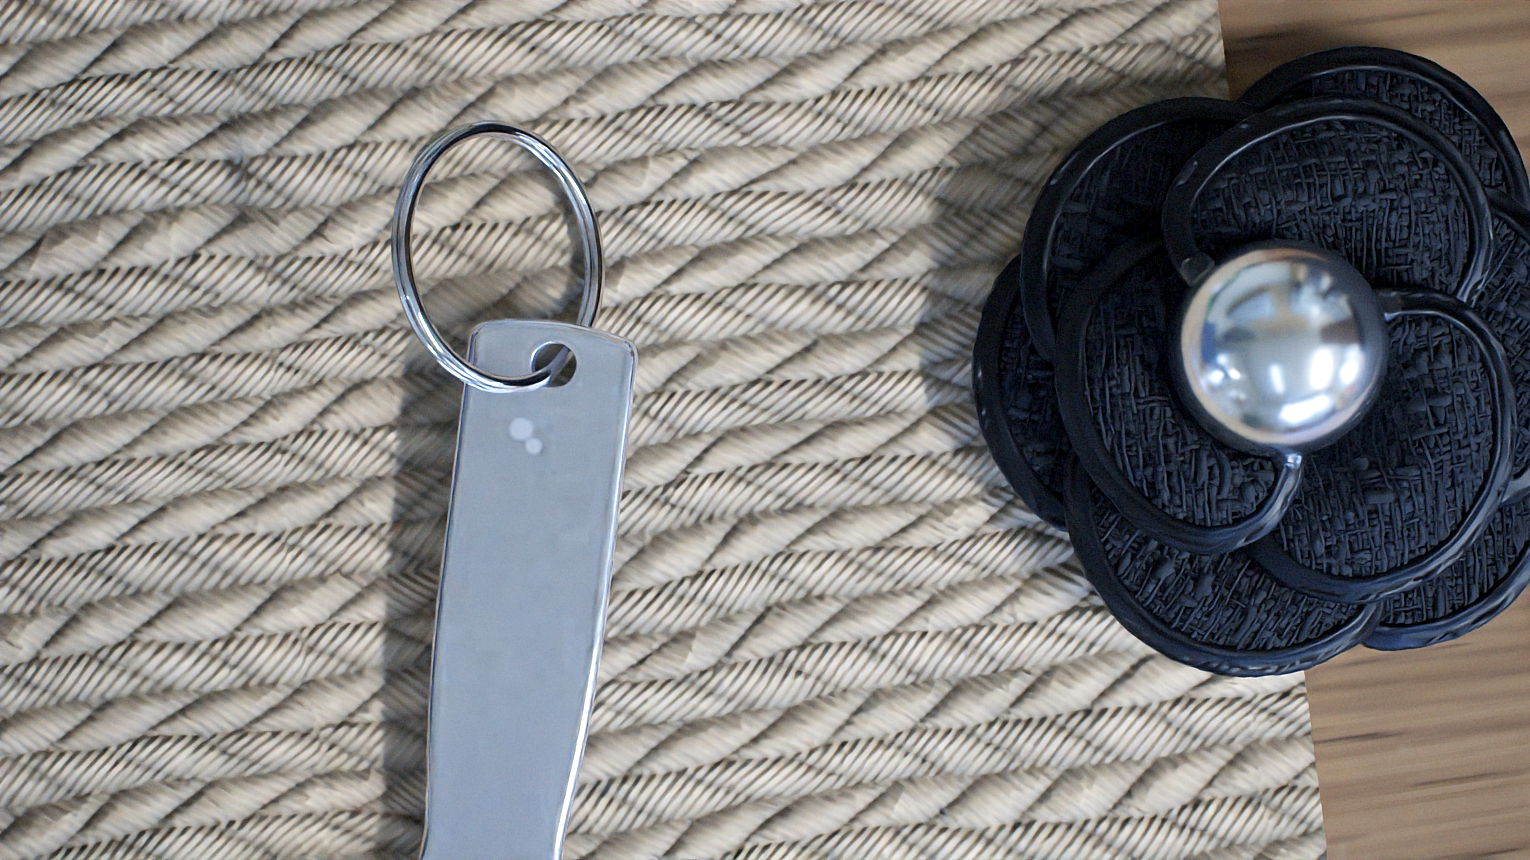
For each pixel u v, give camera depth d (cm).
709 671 40.7
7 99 40.9
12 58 40.9
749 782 40.7
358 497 40.7
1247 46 41.3
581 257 40.8
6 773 40.6
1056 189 40.0
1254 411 38.4
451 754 40.1
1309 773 40.7
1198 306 38.7
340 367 40.8
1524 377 40.1
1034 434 40.2
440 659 40.1
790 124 40.9
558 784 40.1
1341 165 39.4
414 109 40.9
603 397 40.1
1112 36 40.9
